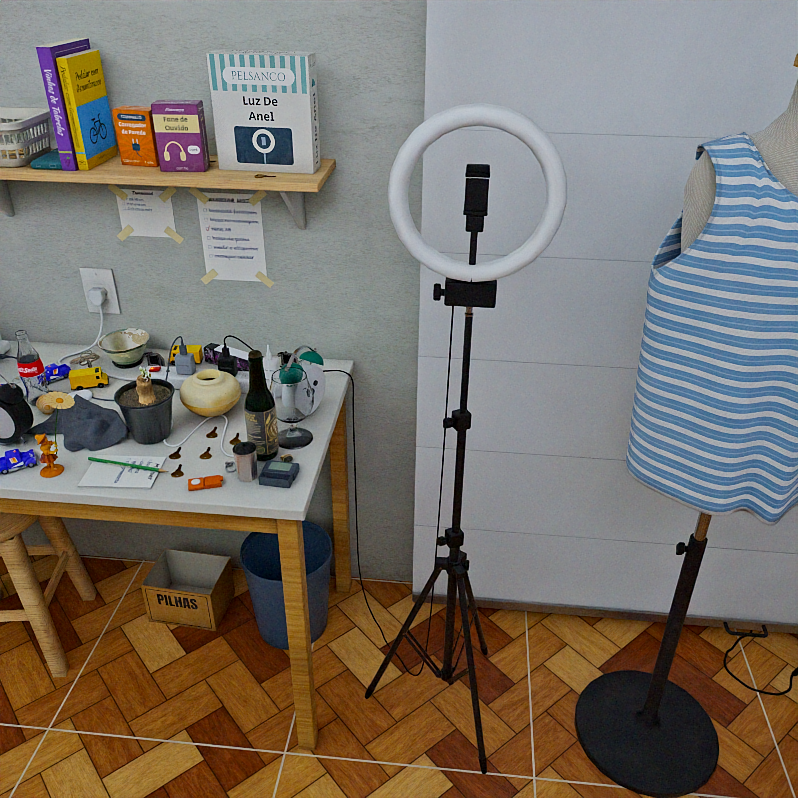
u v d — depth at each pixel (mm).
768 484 1275
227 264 1798
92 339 1947
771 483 1269
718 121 1414
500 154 1483
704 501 1317
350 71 1552
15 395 1487
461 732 1840
